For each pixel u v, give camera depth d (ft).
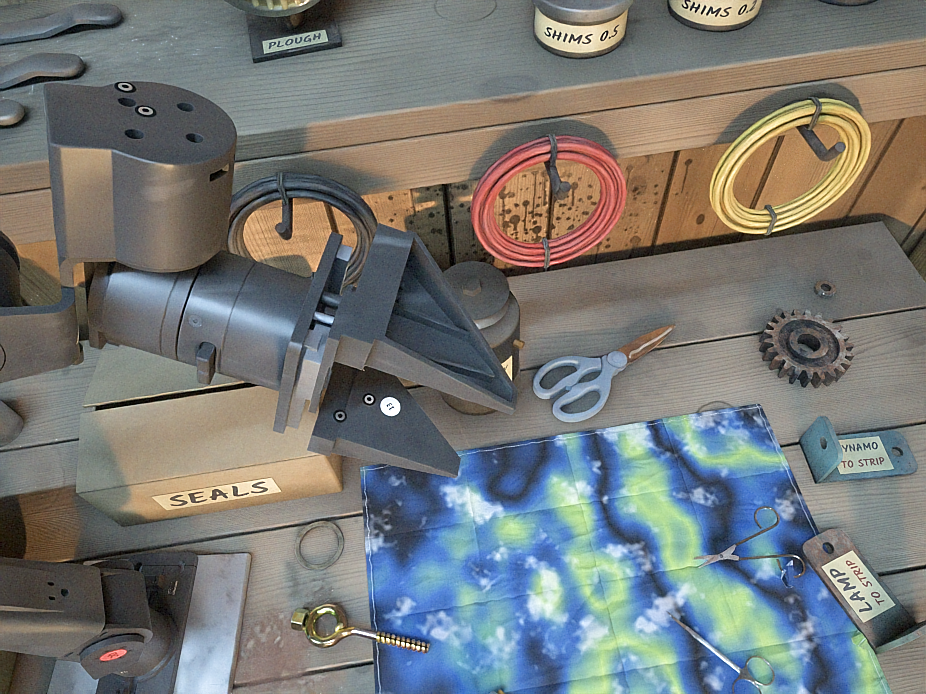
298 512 2.587
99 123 0.874
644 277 3.141
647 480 2.585
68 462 2.756
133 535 2.569
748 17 1.683
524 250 1.901
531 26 1.755
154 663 2.200
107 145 0.852
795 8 1.740
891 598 2.289
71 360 1.047
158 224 0.930
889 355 2.842
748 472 2.581
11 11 1.928
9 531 2.604
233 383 2.452
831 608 2.297
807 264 3.136
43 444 2.823
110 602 1.929
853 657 2.209
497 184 1.691
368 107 1.601
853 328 2.927
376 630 2.332
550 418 2.757
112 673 2.213
